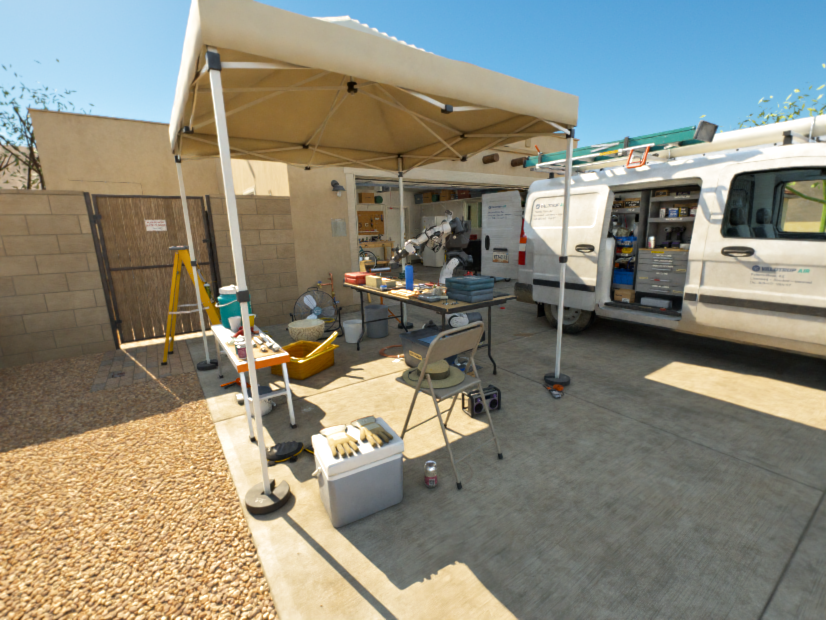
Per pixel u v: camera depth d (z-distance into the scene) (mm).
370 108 3739
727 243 3167
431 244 4192
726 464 2066
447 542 1603
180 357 4104
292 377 3420
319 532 1674
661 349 3948
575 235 4096
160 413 2819
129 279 4431
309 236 5525
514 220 5165
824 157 2745
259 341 2729
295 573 1477
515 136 3182
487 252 5674
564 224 2918
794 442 2252
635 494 1857
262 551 1583
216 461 2220
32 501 1921
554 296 4404
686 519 1693
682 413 2625
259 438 1799
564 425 2510
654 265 3861
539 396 2943
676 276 3712
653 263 3867
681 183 3567
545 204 4431
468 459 2171
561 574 1443
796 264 2837
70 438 2509
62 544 1649
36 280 3949
